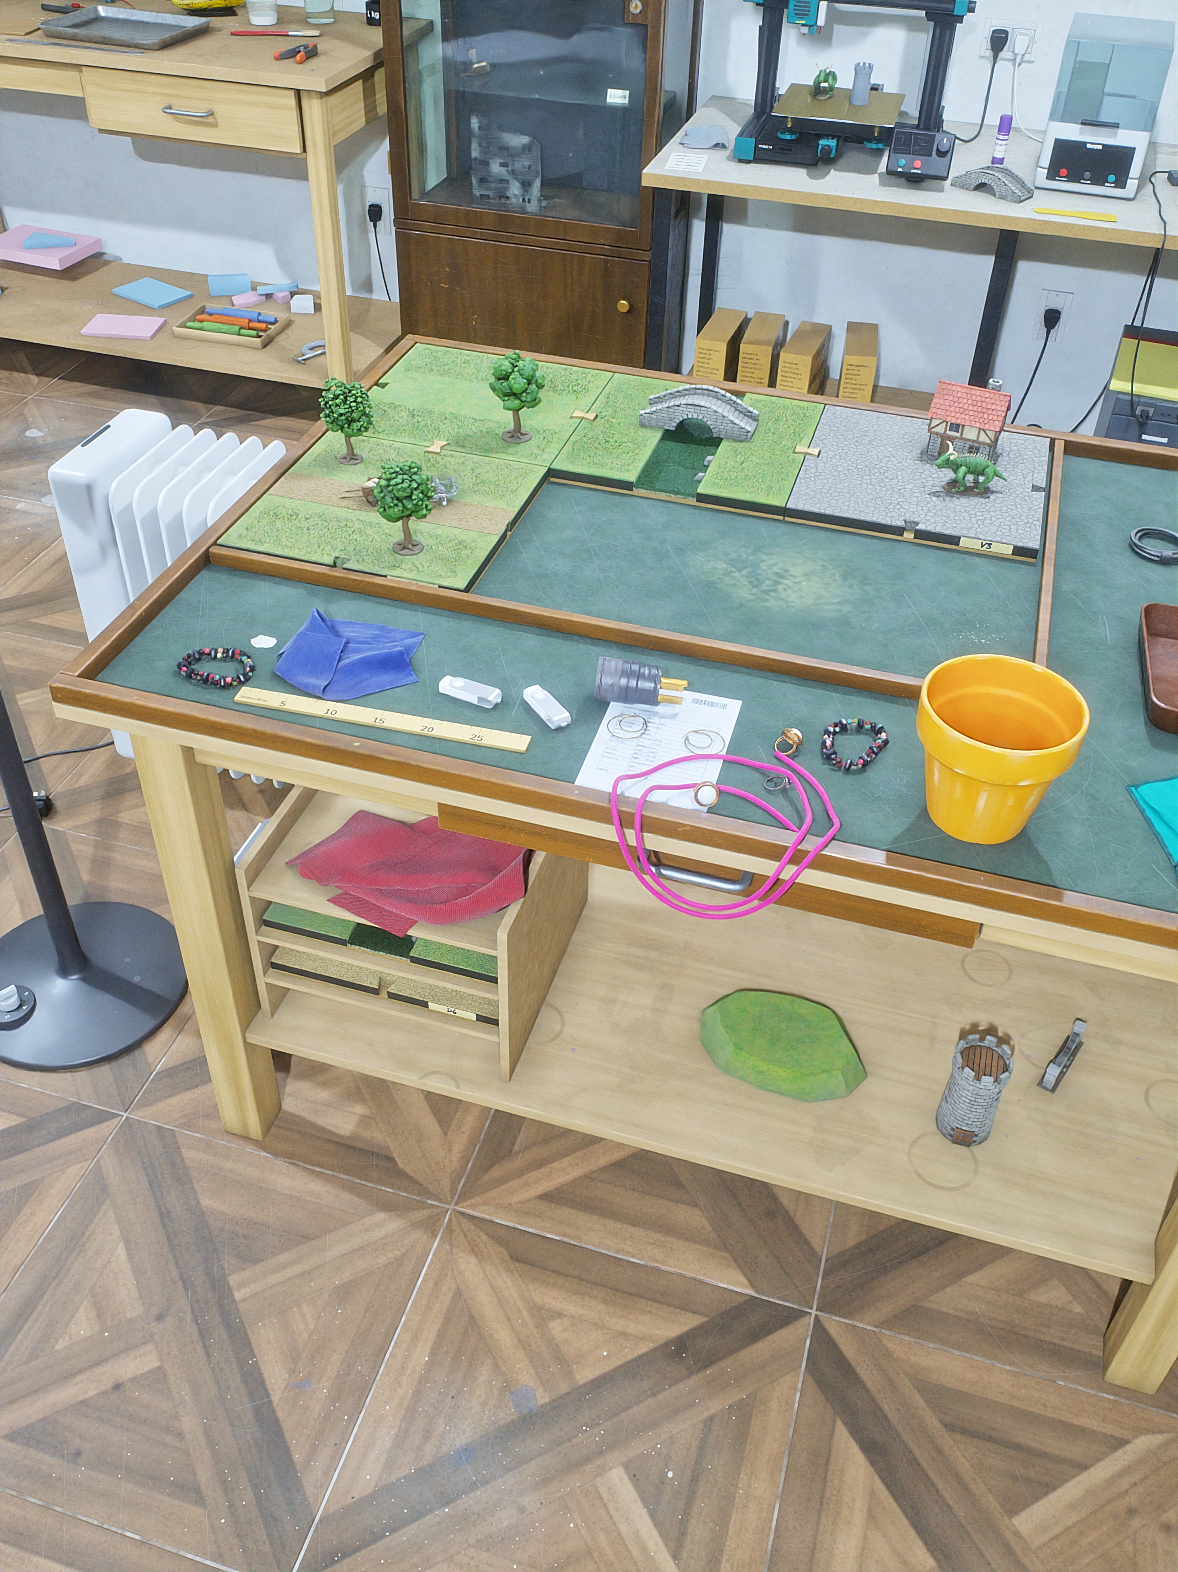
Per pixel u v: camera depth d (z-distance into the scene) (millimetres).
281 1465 1543
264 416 3547
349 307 3652
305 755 1306
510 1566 1470
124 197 3776
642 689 1355
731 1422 1594
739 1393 1620
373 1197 1808
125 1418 1579
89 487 2015
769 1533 1502
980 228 3188
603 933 1882
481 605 1488
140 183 3736
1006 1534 1508
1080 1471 1561
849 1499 1531
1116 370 2883
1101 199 2661
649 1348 1659
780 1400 1615
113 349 3417
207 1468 1539
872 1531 1506
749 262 3390
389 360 1953
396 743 1326
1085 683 1432
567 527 1651
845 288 3361
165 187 3722
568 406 1859
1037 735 1243
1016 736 1261
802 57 3077
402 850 1646
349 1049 1719
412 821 1704
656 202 2783
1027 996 1815
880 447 1790
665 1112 1659
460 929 1566
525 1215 1793
